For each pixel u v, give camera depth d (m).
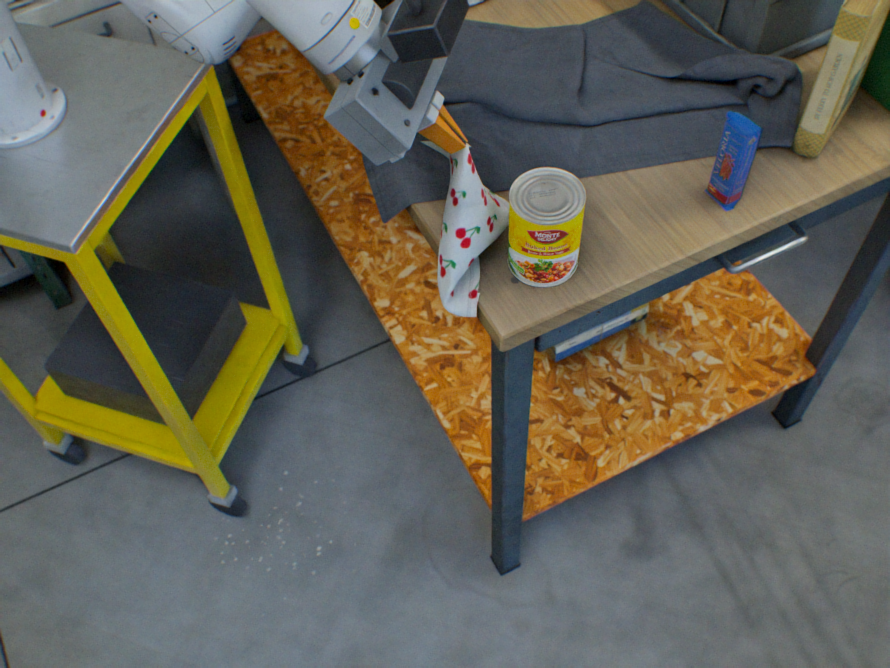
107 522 1.748
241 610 1.641
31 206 1.095
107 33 1.693
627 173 1.038
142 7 0.749
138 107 1.187
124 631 1.627
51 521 1.754
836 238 2.070
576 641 1.587
